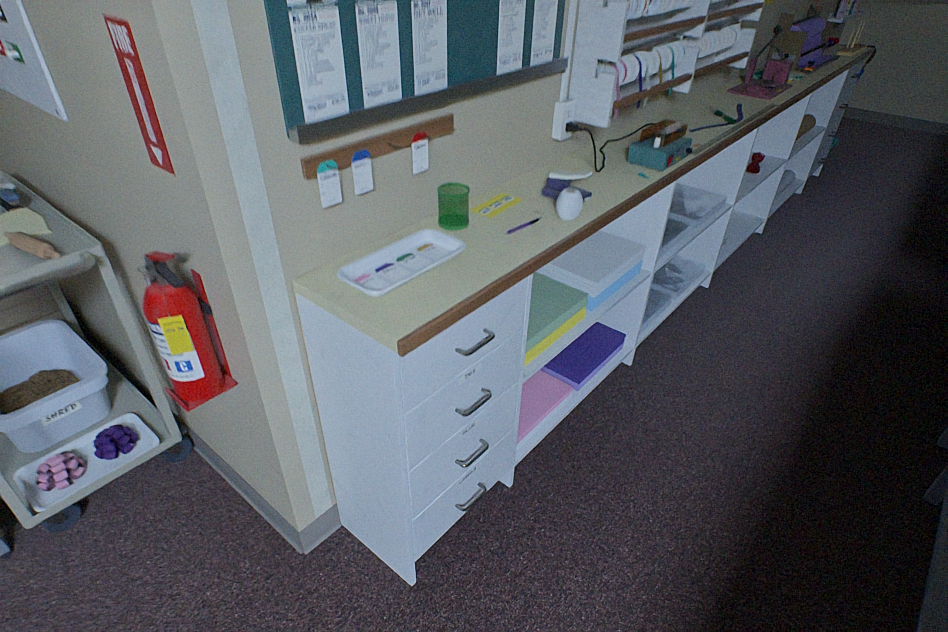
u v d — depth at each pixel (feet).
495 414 5.184
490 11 4.478
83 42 3.504
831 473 6.481
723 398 7.463
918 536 5.836
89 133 4.182
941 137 16.978
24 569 5.352
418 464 4.468
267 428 4.572
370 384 4.003
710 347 8.352
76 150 4.568
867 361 8.161
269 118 3.455
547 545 5.664
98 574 5.325
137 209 4.245
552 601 5.202
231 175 3.415
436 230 4.540
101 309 6.666
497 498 6.108
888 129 17.534
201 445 6.385
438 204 4.778
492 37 4.615
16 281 4.363
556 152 6.168
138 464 5.844
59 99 4.244
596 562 5.525
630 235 7.027
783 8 10.106
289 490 5.010
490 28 4.555
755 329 8.745
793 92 8.925
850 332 8.734
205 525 5.770
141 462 5.861
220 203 3.434
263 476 5.304
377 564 5.462
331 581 5.314
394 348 3.569
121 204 4.438
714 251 9.334
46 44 3.937
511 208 5.147
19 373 6.671
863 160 15.162
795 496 6.211
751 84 9.140
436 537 5.275
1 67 4.757
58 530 5.617
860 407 7.379
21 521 5.153
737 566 5.522
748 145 8.274
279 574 5.360
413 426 4.173
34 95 4.510
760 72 9.877
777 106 8.214
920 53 16.683
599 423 7.047
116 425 6.004
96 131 4.066
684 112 7.858
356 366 4.019
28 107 4.905
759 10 7.861
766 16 9.588
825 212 12.363
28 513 5.172
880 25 16.981
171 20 2.842
